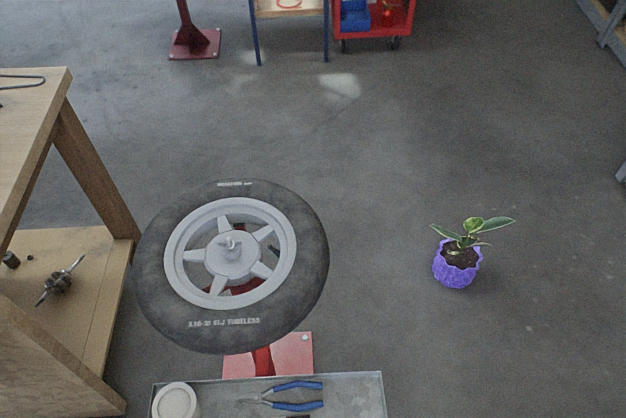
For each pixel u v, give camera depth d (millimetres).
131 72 2774
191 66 2794
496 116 2437
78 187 2234
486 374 1639
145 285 938
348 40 2904
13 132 1146
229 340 875
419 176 2205
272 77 2707
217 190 1085
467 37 2874
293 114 2506
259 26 3033
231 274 976
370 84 2637
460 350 1693
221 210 1076
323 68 2742
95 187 1545
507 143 2316
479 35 2881
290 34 2966
